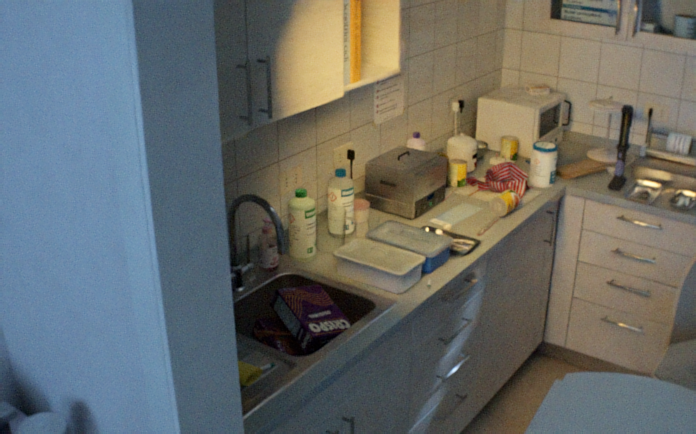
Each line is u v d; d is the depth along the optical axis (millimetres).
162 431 1512
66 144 1388
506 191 2932
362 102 2884
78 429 1772
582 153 3566
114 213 1369
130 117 1231
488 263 2767
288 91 2057
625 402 2103
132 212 1314
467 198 3065
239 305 2354
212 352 1507
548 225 3217
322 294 2332
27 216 1566
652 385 2171
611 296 3268
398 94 3075
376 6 2500
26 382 1861
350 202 2687
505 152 3437
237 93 1899
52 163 1439
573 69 3604
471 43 3487
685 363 2525
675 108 3375
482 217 2898
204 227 1405
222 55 1823
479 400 3052
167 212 1320
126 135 1253
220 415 1575
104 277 1462
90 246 1454
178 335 1416
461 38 3397
